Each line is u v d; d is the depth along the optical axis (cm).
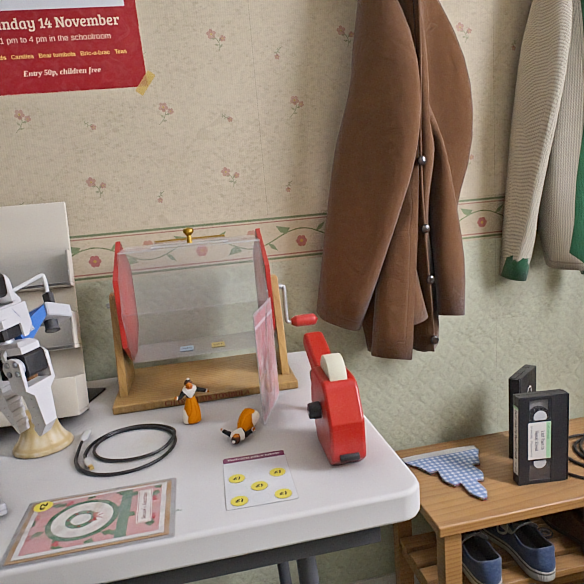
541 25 108.7
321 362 71.5
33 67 99.8
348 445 65.8
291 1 107.1
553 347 134.0
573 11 106.7
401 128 96.7
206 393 91.7
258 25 106.6
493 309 128.7
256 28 106.6
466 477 112.6
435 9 104.3
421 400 129.1
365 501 59.8
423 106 99.7
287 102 110.4
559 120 110.3
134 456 74.4
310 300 119.0
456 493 108.5
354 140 102.9
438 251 107.0
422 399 129.1
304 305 118.9
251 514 58.8
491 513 101.3
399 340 105.1
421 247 106.1
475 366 130.4
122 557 55.0
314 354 76.6
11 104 100.3
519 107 114.6
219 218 111.8
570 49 107.9
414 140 96.6
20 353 55.3
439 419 131.0
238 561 60.2
